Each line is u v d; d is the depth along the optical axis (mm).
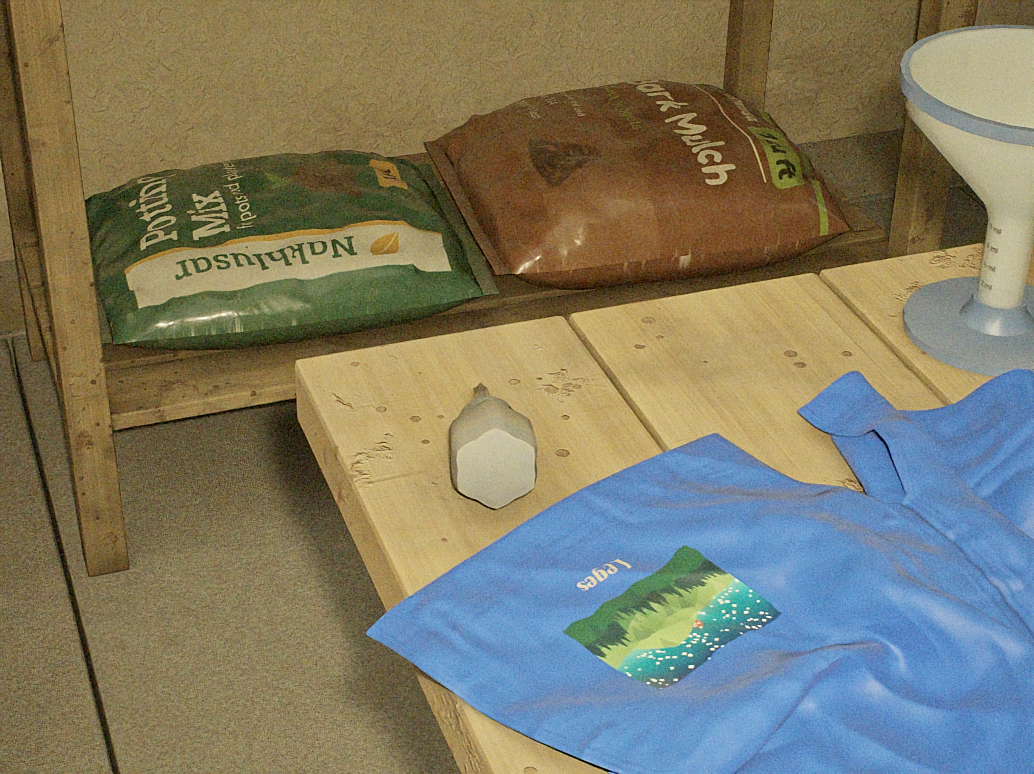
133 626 1959
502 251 2130
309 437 783
